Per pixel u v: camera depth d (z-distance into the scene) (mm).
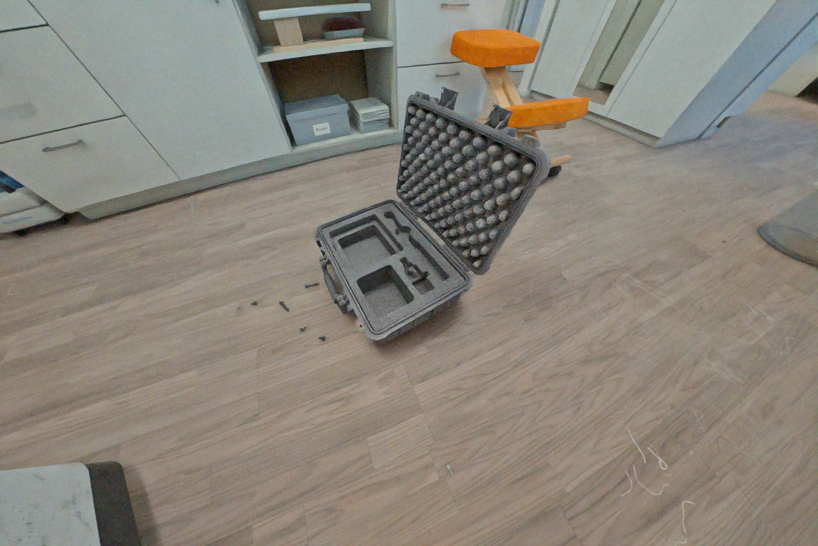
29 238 957
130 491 412
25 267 833
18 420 490
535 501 396
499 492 407
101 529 313
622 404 486
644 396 493
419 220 905
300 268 774
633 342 574
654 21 1096
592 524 371
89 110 727
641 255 763
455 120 472
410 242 716
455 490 413
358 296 567
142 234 931
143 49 679
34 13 544
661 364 535
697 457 417
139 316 672
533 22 2335
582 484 406
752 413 455
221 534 377
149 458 448
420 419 492
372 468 439
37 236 964
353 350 595
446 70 1094
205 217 983
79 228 985
